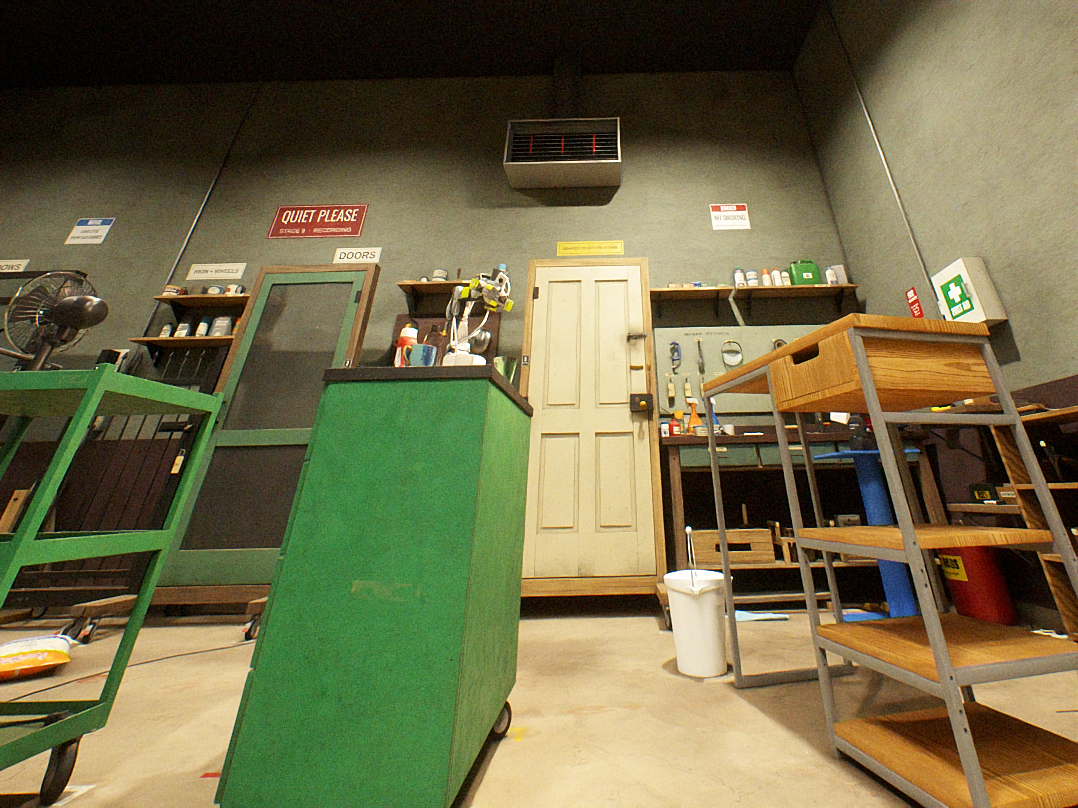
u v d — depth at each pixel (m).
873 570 3.169
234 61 5.190
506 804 1.086
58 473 1.141
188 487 1.488
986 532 1.228
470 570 1.033
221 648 2.293
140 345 3.970
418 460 1.134
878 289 3.764
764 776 1.171
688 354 3.864
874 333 1.360
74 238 4.469
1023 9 2.409
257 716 0.921
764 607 2.818
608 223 4.485
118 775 1.237
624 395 3.267
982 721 1.260
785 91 5.274
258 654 0.971
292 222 4.526
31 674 1.963
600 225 4.476
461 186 4.708
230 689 1.792
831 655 2.016
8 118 5.213
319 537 1.061
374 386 1.218
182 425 3.173
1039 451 2.074
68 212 4.614
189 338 3.773
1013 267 2.499
